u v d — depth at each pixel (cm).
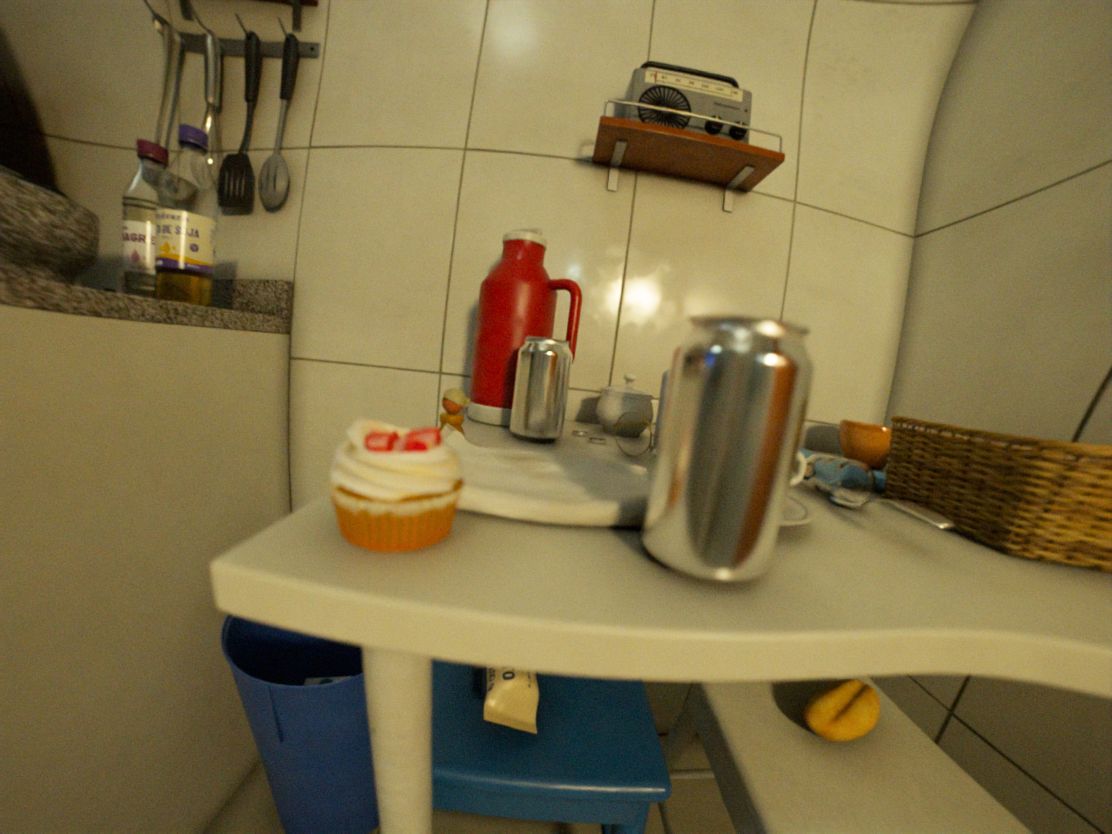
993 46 49.5
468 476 25.7
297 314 64.2
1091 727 34.7
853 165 57.7
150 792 40.9
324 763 44.2
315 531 16.9
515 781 30.9
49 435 29.0
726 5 53.2
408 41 55.1
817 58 54.3
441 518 17.3
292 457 69.0
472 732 35.6
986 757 40.6
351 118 57.7
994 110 47.7
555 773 32.0
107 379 33.3
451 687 41.2
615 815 31.8
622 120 47.7
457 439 33.4
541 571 16.4
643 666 13.2
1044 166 42.1
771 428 14.3
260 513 61.7
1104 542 20.2
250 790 54.9
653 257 61.9
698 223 60.7
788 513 25.2
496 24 54.5
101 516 33.8
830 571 18.5
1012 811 38.9
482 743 34.4
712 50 54.8
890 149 56.8
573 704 40.9
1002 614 14.6
